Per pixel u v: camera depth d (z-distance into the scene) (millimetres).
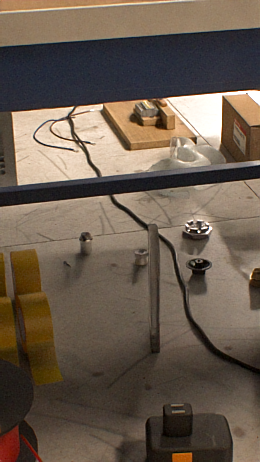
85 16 670
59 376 1202
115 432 1094
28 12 658
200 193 1756
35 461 1048
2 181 1749
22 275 1334
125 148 1991
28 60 681
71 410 1135
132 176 1484
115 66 700
